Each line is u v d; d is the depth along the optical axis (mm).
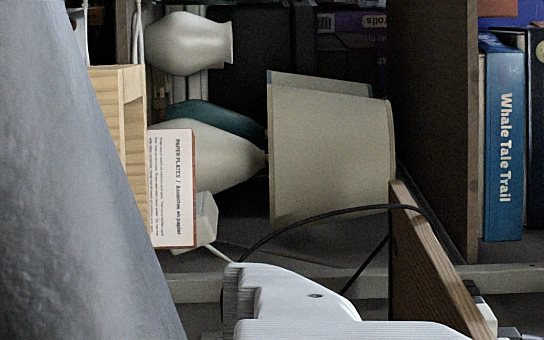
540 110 1764
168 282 1686
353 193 1776
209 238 1402
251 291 143
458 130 1811
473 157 1733
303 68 2374
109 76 617
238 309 144
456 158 1839
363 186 1773
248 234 2321
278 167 1741
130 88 673
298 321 98
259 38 2362
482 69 1711
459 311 998
